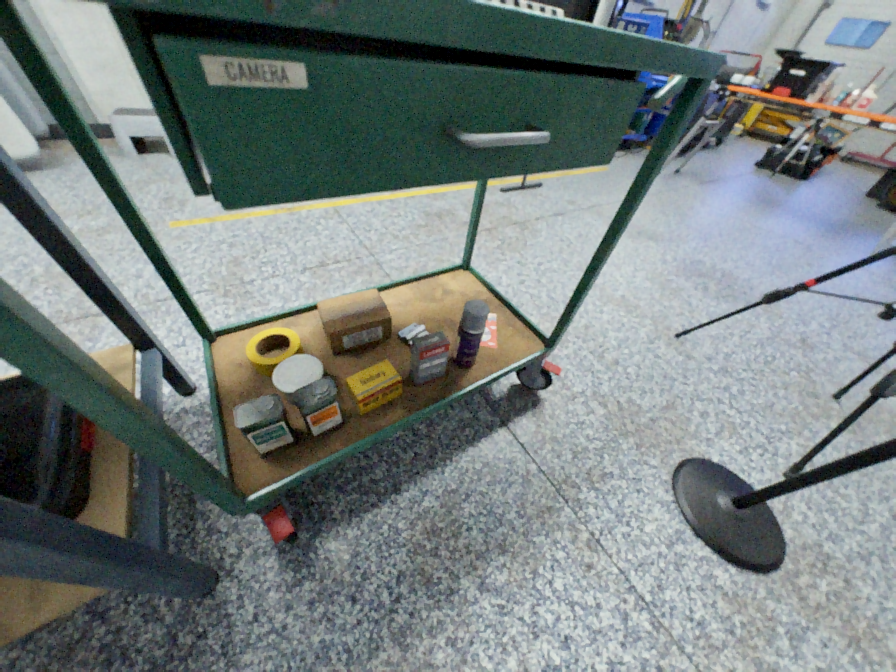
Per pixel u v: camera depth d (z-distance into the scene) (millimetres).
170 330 1045
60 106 432
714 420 1054
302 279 1317
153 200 1623
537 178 2622
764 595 717
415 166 302
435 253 1590
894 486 959
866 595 742
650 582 708
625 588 695
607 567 719
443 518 749
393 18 216
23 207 492
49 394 587
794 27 5401
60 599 425
